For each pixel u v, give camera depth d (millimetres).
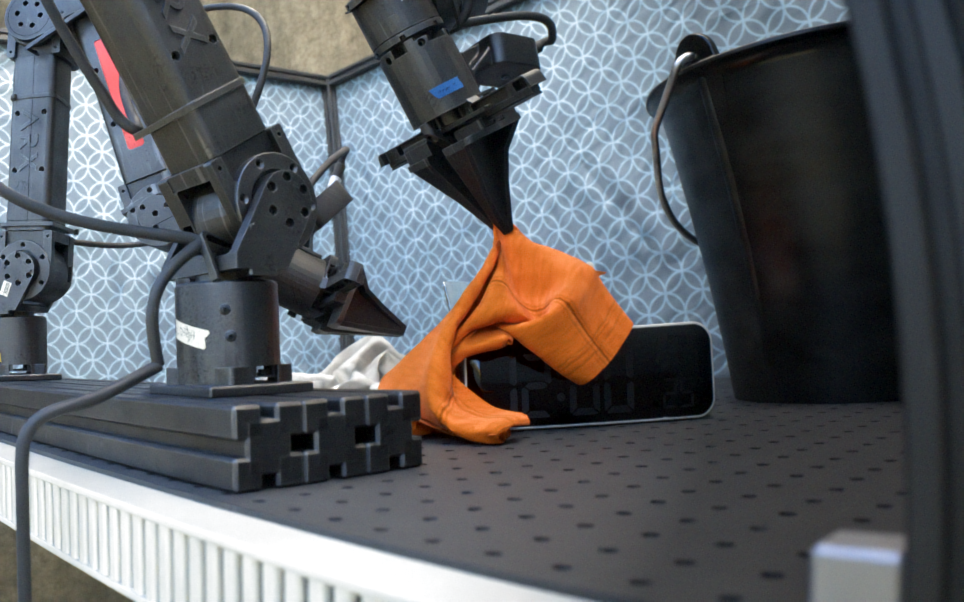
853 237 441
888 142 118
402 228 1317
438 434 528
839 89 441
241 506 327
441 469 383
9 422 655
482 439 454
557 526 243
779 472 273
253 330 443
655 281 886
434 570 220
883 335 428
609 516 247
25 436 409
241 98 468
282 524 298
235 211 452
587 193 984
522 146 1087
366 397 388
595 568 192
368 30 567
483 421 464
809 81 456
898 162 117
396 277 1327
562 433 475
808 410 441
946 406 109
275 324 454
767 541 188
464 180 543
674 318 859
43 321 820
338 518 292
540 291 522
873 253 432
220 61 466
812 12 696
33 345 805
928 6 110
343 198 746
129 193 778
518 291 528
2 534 1961
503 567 205
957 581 103
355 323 716
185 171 475
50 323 1230
